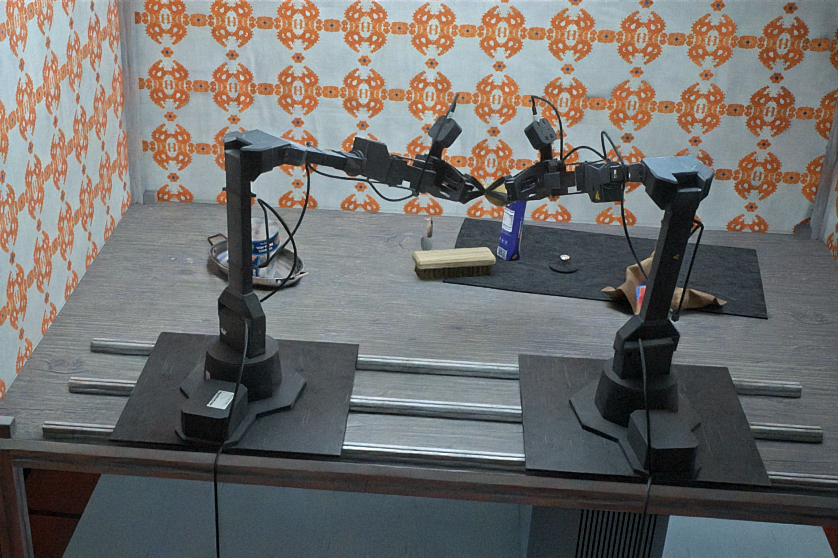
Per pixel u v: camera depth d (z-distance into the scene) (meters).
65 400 2.141
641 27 2.655
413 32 2.712
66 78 2.392
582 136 2.785
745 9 2.613
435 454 1.970
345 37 2.734
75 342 2.329
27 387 2.178
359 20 2.712
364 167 2.092
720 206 2.830
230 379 2.057
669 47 2.669
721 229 2.856
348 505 2.707
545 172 2.214
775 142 2.744
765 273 2.649
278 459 1.992
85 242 2.592
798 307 2.505
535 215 2.889
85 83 2.520
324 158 2.022
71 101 2.433
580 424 2.040
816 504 1.924
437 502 2.722
